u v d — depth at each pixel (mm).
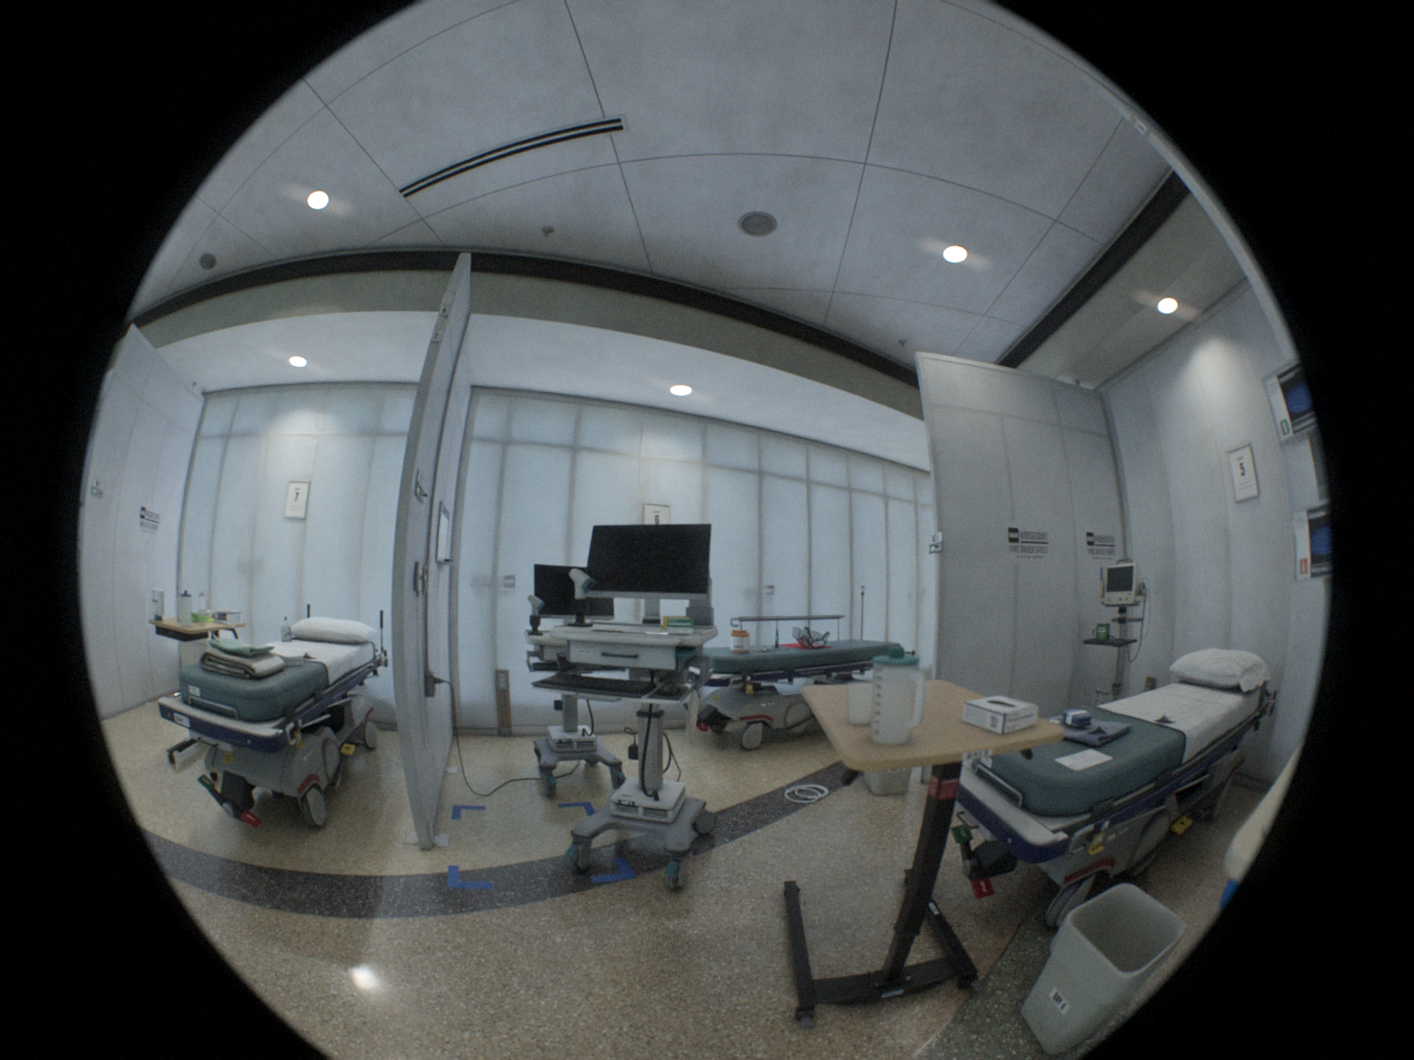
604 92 1172
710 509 4150
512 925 1063
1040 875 1099
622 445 3834
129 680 815
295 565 2543
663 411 4011
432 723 2079
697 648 1813
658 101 1269
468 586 3221
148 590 1290
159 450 1320
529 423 3496
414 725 1585
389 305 2014
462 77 826
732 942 1105
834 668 3521
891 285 2697
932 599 5445
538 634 2414
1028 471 2466
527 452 3480
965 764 1386
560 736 2527
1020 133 970
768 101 1255
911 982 712
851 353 3503
